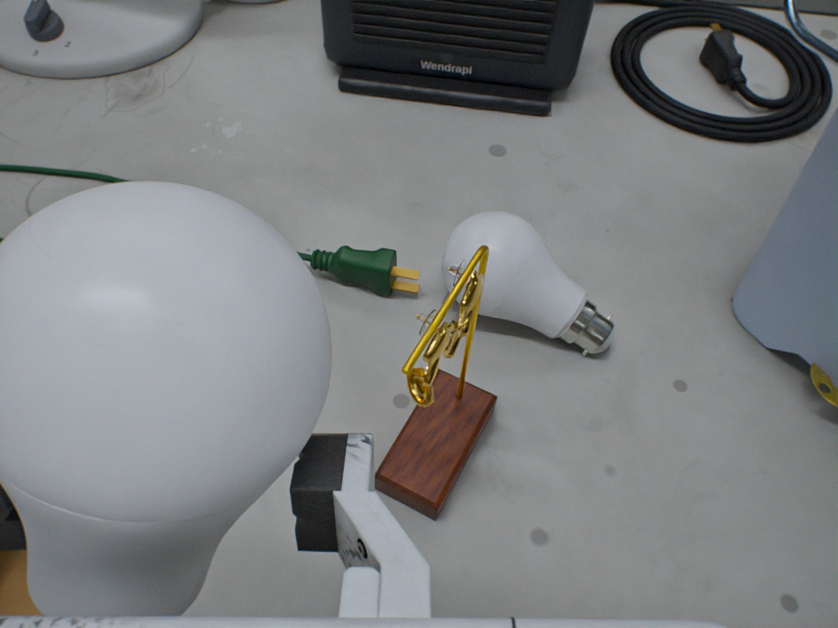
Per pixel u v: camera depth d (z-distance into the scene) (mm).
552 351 396
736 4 682
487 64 498
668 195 470
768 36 571
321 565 324
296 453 117
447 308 238
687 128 505
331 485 126
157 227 100
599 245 443
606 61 553
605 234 448
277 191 460
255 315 101
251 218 114
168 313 94
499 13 463
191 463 98
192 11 548
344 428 364
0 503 127
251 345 100
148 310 93
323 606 314
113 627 93
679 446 365
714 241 448
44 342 92
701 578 327
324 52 547
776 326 385
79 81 517
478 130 501
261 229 113
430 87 508
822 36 583
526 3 455
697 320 412
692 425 372
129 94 510
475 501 344
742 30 575
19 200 447
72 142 480
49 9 509
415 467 335
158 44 525
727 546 336
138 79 521
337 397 375
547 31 469
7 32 516
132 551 112
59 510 103
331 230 442
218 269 100
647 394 382
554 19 462
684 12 584
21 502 106
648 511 345
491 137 498
